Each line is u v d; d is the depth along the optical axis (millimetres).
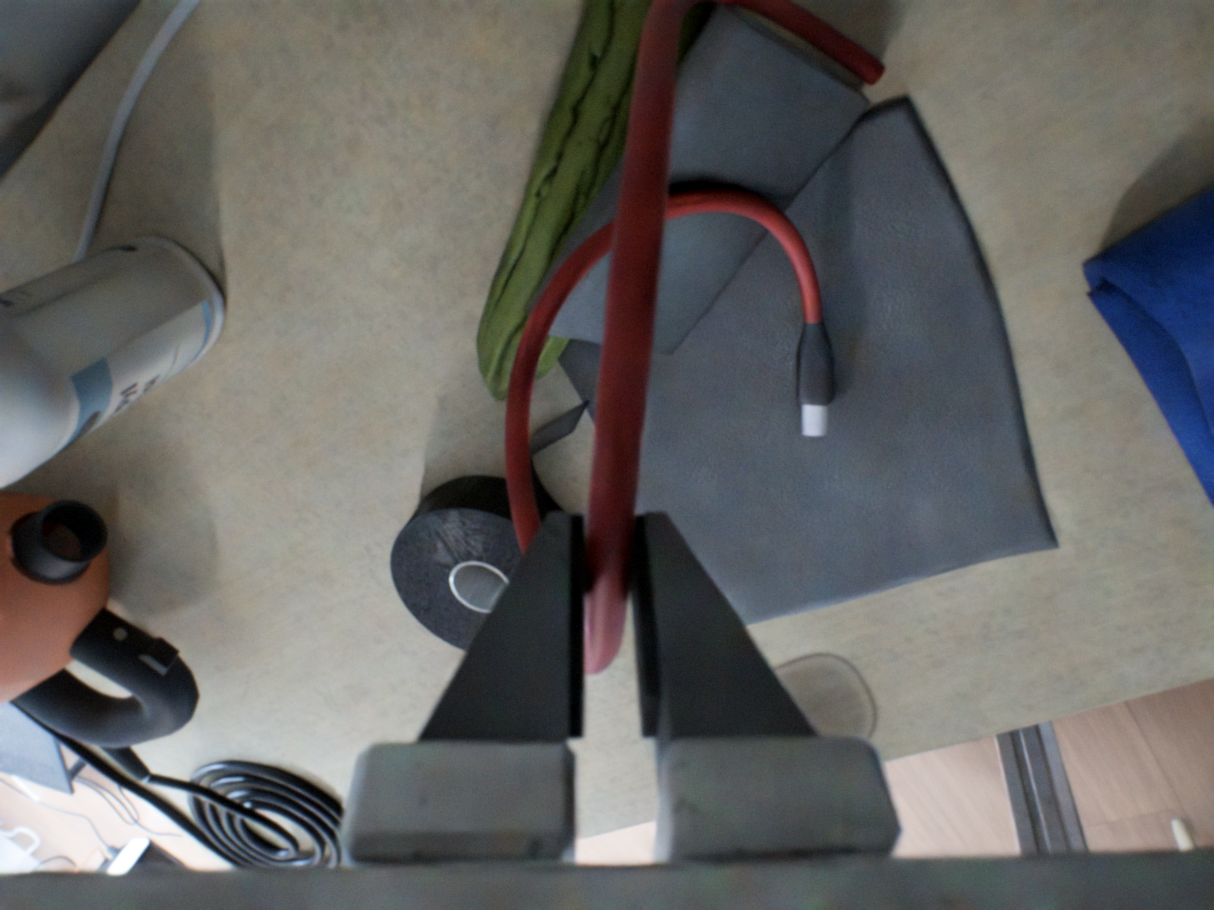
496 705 89
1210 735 1330
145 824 2257
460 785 78
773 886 63
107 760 548
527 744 82
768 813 77
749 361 300
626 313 103
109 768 549
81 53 296
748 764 81
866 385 295
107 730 435
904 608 344
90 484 410
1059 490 301
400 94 277
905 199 259
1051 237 257
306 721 476
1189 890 64
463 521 336
